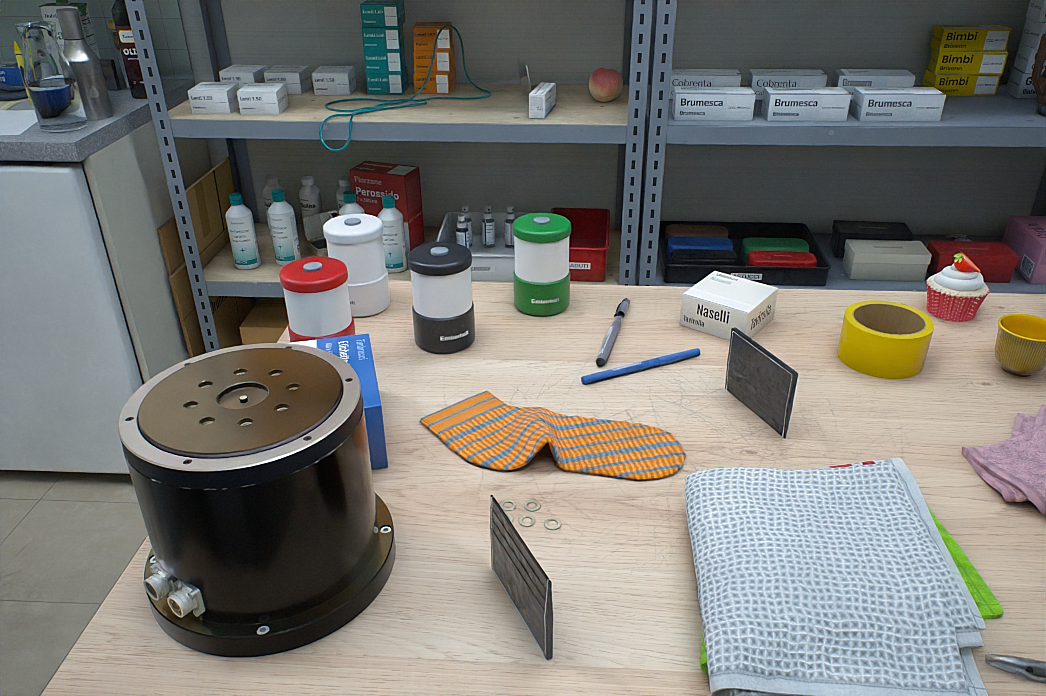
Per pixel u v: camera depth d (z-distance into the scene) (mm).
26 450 2147
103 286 1900
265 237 2346
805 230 2252
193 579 587
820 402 882
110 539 2020
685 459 799
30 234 1845
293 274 899
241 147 2337
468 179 2343
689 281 2065
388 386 915
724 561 615
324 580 610
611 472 775
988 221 2308
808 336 1006
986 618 629
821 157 2250
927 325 922
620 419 857
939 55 1998
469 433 829
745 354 855
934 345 985
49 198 1800
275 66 2145
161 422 575
